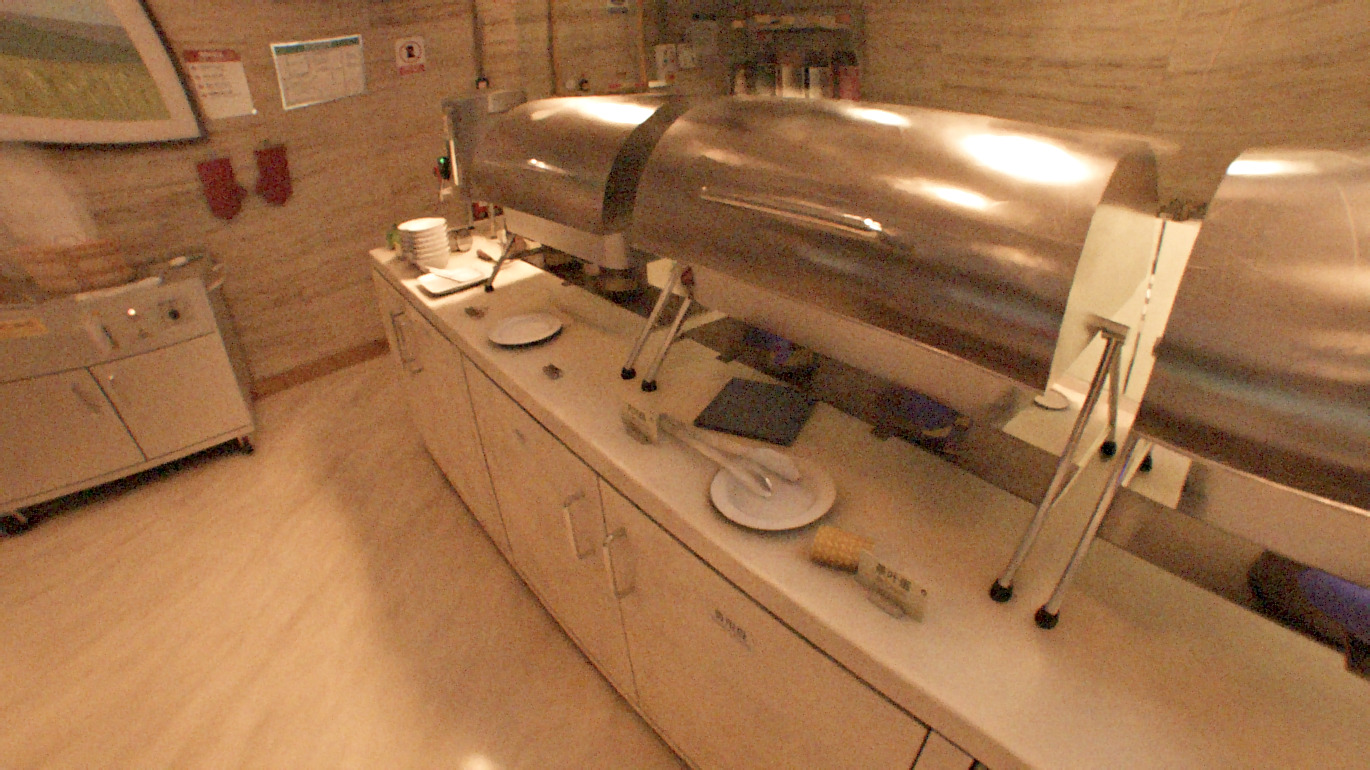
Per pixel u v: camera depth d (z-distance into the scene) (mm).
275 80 2427
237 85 2333
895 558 665
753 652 737
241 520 1980
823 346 754
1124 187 496
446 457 1956
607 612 1145
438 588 1728
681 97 983
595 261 1135
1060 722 446
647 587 935
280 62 2411
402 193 3075
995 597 584
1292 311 335
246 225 2575
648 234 882
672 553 821
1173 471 737
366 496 2135
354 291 3082
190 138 2273
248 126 2424
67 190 2119
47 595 1676
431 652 1503
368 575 1762
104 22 2040
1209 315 366
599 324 1311
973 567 636
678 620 886
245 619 1556
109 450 1985
